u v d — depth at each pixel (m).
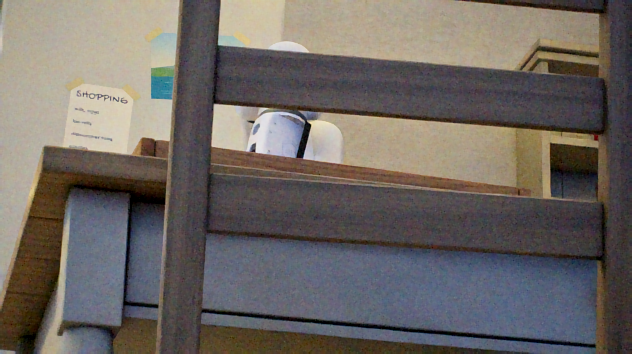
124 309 1.767
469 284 1.867
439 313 1.848
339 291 1.828
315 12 4.502
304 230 1.440
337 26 4.502
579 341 1.878
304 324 1.808
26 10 3.602
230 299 1.797
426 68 1.484
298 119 2.620
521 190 1.970
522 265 1.889
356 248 1.849
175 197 1.422
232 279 1.804
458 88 1.484
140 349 1.888
